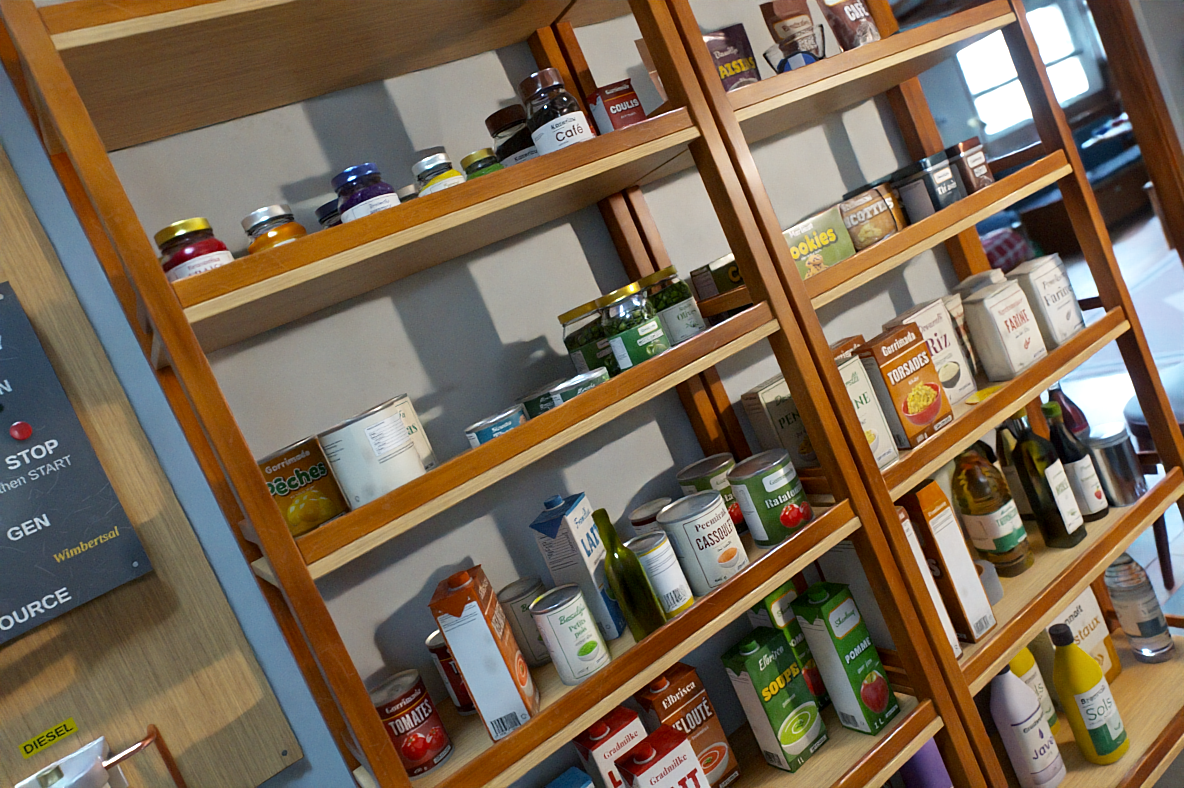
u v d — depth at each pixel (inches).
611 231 57.92
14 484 39.51
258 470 34.92
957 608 56.12
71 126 33.16
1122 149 311.91
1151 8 91.82
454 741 43.77
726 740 53.09
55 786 37.03
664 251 58.31
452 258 52.71
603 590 47.48
